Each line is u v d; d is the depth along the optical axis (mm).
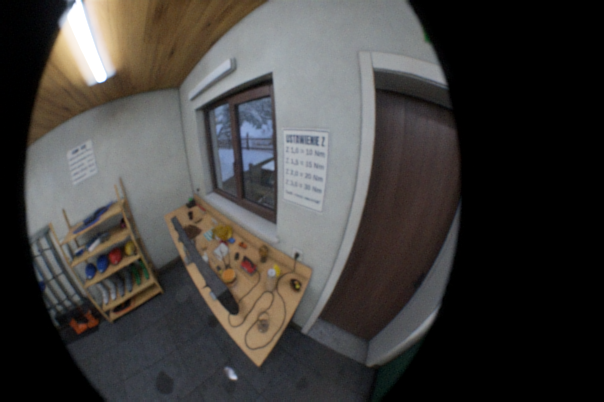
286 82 618
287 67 580
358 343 607
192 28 634
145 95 1367
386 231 501
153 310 1286
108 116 1016
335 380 427
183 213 1881
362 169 434
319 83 490
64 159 548
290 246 916
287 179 797
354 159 465
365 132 384
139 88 1168
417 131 237
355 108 398
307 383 530
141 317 1129
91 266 791
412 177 313
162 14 401
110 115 1036
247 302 768
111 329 742
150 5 297
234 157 1300
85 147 811
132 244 1313
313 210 705
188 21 552
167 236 1988
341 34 311
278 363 801
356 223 500
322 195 641
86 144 817
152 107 1494
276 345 980
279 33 527
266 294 801
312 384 502
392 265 451
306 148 649
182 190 2116
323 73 457
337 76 412
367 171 415
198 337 1096
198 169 1821
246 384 652
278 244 1010
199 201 2076
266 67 671
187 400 438
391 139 400
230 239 1316
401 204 397
